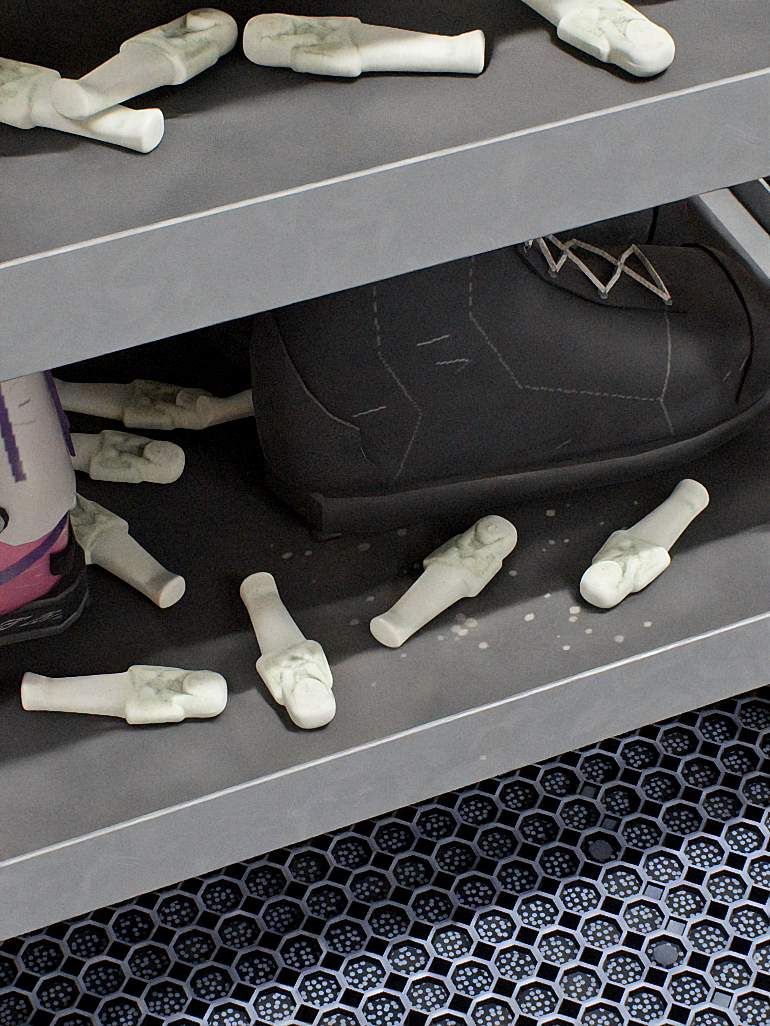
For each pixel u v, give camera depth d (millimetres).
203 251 1006
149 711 1293
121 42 1127
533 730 1306
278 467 1383
